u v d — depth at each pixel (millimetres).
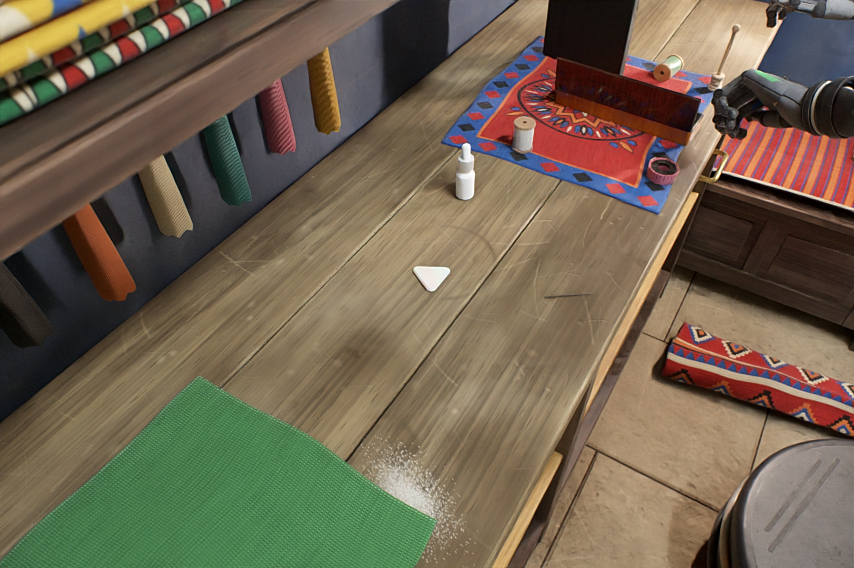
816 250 1609
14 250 251
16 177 244
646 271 769
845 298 1650
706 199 1683
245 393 652
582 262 777
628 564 1352
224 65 306
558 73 982
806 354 1726
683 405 1621
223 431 620
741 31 1197
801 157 1561
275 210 854
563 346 688
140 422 631
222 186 723
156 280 749
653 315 1830
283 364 677
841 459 1232
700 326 1799
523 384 655
